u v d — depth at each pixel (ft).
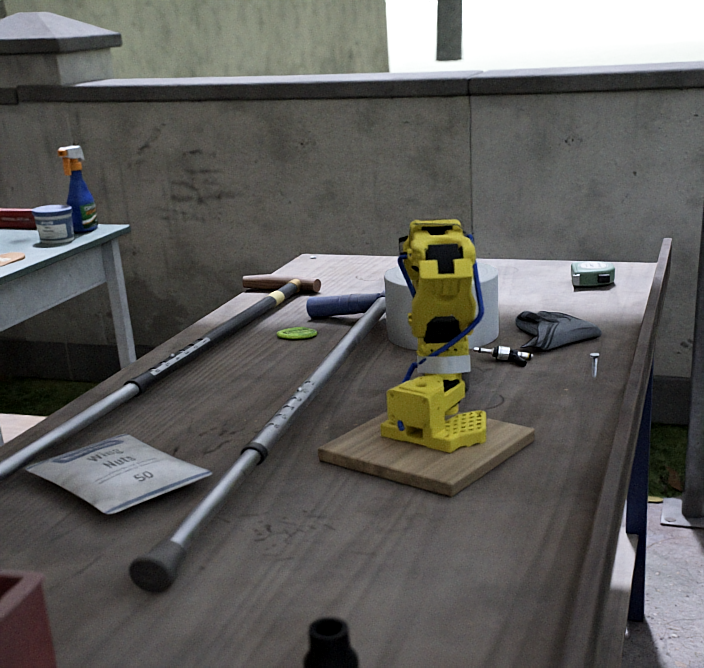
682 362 9.360
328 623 2.447
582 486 3.323
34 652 2.392
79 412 4.146
